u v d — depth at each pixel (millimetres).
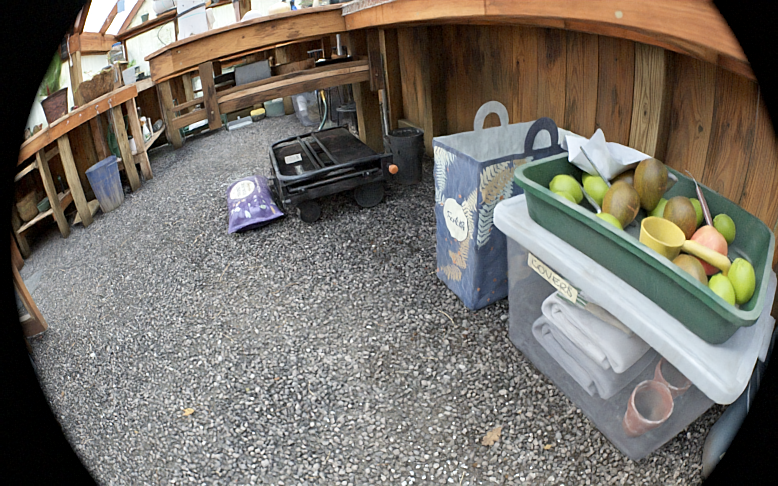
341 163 1300
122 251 1337
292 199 1257
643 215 606
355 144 1509
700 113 594
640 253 391
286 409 705
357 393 742
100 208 1899
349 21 1008
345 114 2712
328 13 1021
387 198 1522
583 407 633
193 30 1032
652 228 493
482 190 740
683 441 471
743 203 533
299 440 634
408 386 752
